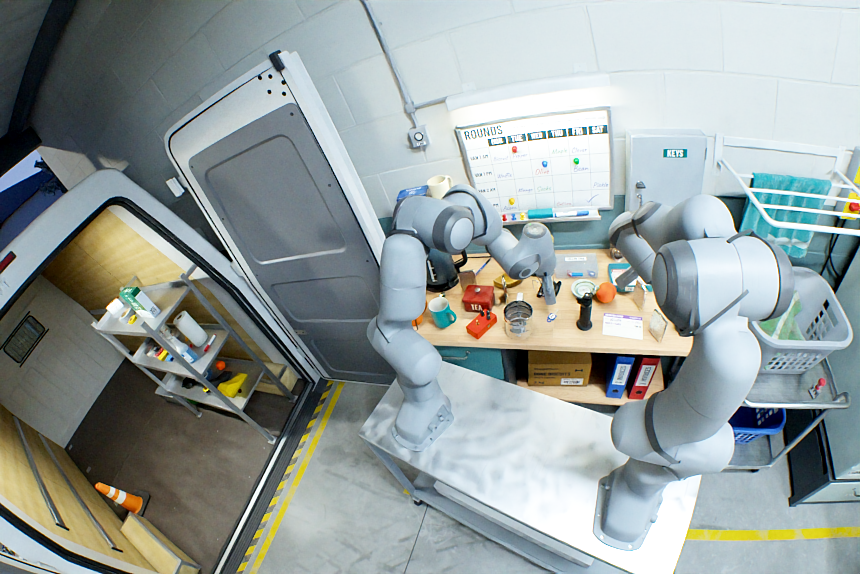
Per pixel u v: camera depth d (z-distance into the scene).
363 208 1.333
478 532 1.344
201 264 1.927
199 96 1.370
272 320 2.305
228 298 2.242
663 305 0.327
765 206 0.465
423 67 0.966
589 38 0.649
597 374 1.426
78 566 1.224
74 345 4.180
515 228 1.307
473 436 0.985
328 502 1.974
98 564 1.343
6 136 1.906
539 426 0.900
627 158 0.846
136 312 2.079
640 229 0.480
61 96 1.596
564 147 0.949
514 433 0.927
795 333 0.585
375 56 0.997
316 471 2.159
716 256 0.256
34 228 1.252
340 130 1.294
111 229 1.990
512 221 1.212
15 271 1.198
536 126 0.944
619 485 0.609
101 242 2.214
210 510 2.300
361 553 1.680
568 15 0.628
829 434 0.474
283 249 1.660
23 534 1.061
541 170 1.055
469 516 1.381
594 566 0.984
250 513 2.141
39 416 3.742
